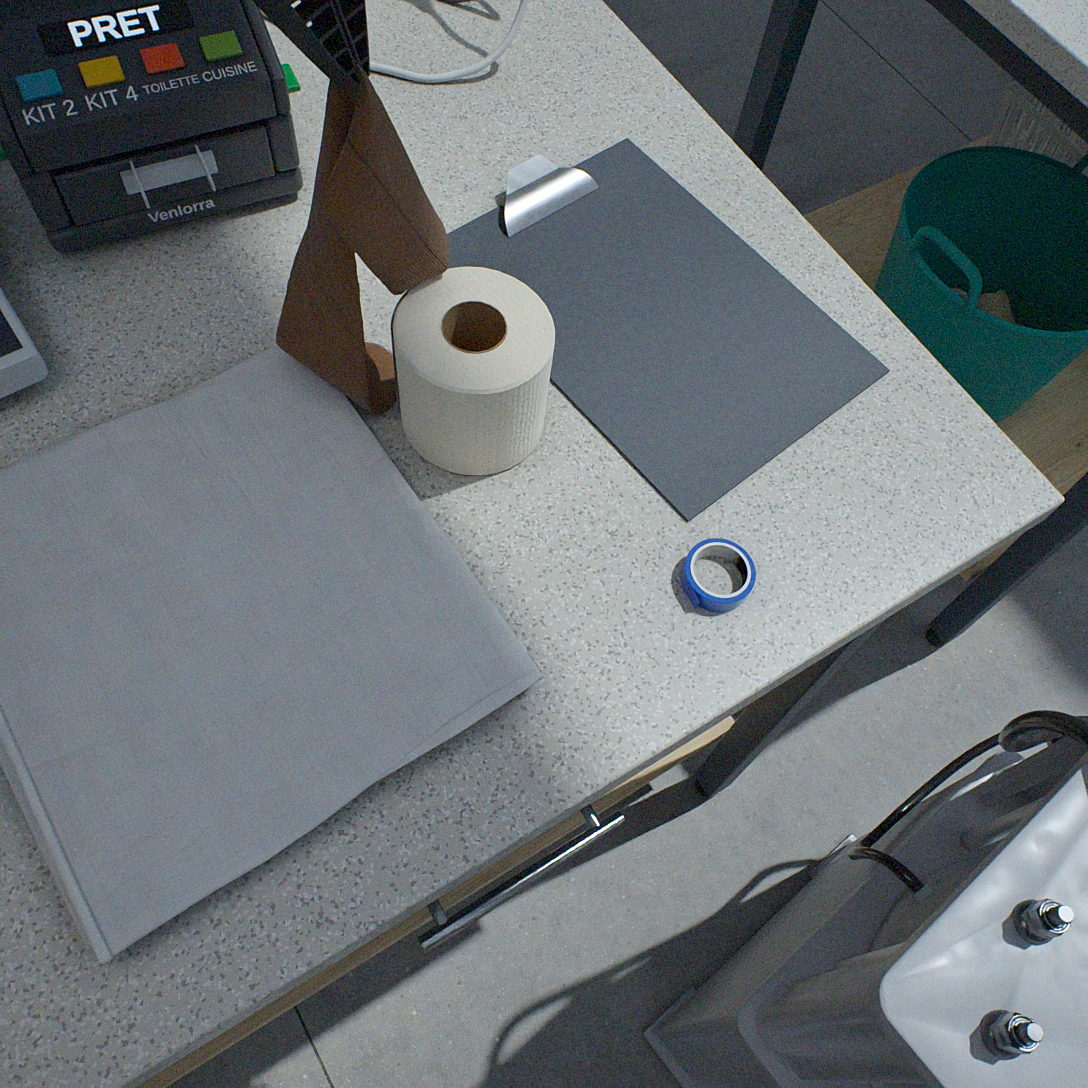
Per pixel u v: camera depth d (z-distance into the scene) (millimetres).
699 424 731
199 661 595
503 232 802
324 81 870
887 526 708
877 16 2483
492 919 1415
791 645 658
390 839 577
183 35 687
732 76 2324
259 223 787
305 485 657
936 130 2301
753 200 850
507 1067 1330
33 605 600
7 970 528
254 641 605
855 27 2454
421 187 599
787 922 1255
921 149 2266
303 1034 1326
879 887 996
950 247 1363
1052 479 1616
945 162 1550
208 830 551
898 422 753
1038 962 630
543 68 904
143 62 678
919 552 701
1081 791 685
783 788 1542
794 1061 890
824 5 2484
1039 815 675
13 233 759
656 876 1463
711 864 1478
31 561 613
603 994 1382
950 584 1740
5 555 614
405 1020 1345
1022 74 1080
